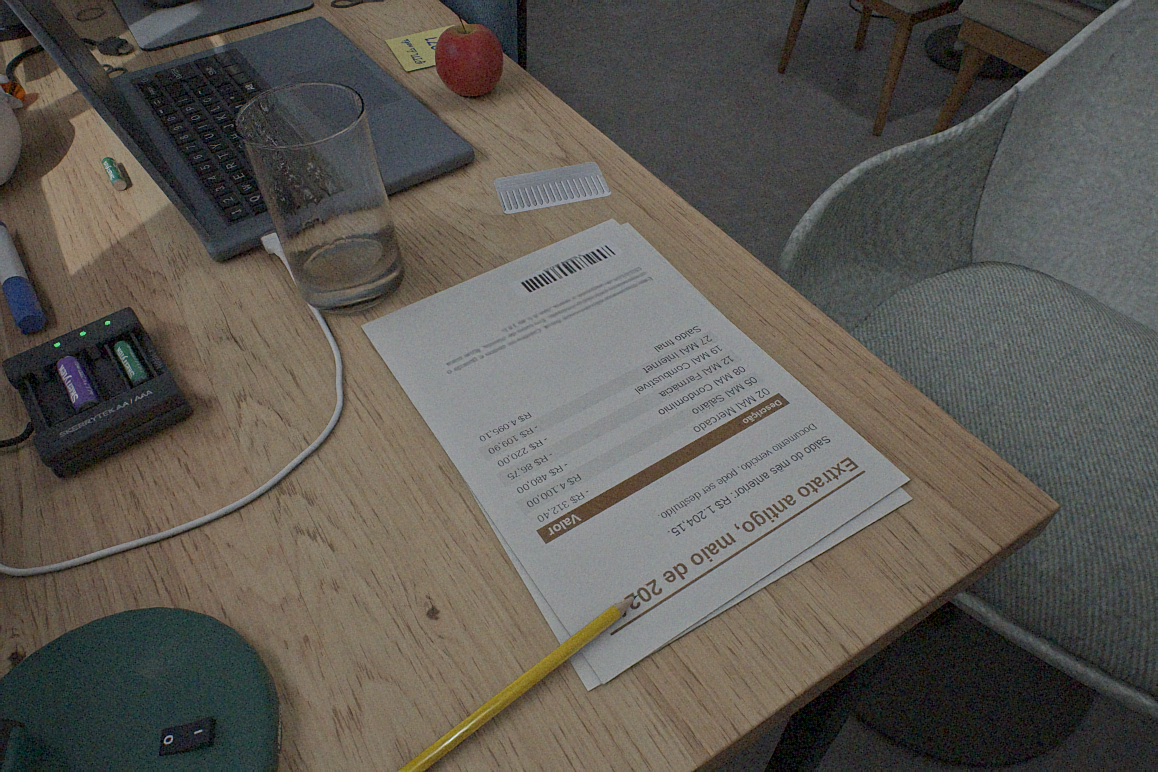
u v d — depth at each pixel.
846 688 0.600
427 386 0.507
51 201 0.657
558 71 2.322
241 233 0.595
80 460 0.467
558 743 0.363
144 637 0.383
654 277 0.570
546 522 0.438
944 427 0.477
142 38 0.843
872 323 0.899
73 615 0.412
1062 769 1.043
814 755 0.744
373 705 0.377
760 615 0.401
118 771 0.338
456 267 0.587
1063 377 0.822
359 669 0.389
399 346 0.531
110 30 0.867
